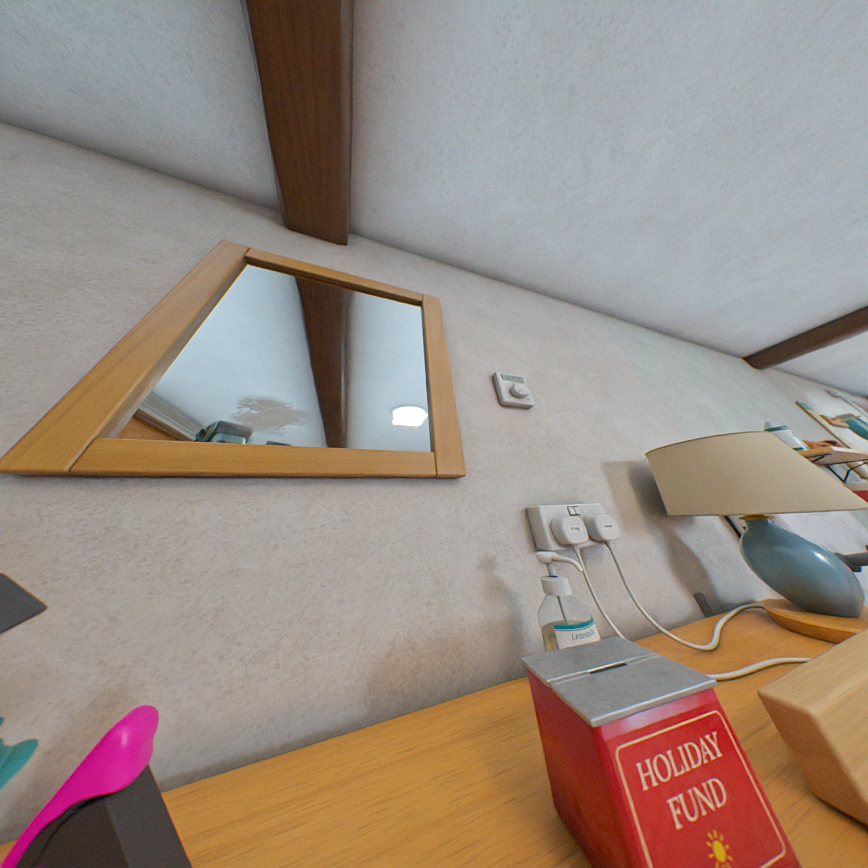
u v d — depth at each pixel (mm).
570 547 381
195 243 540
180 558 261
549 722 161
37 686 195
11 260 383
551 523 391
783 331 1384
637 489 558
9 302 348
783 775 165
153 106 548
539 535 395
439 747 199
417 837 143
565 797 145
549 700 162
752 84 562
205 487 302
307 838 146
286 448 335
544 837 140
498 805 157
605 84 551
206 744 205
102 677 206
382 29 476
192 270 460
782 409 1271
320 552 303
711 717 146
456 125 597
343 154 566
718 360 1402
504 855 134
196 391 352
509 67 524
